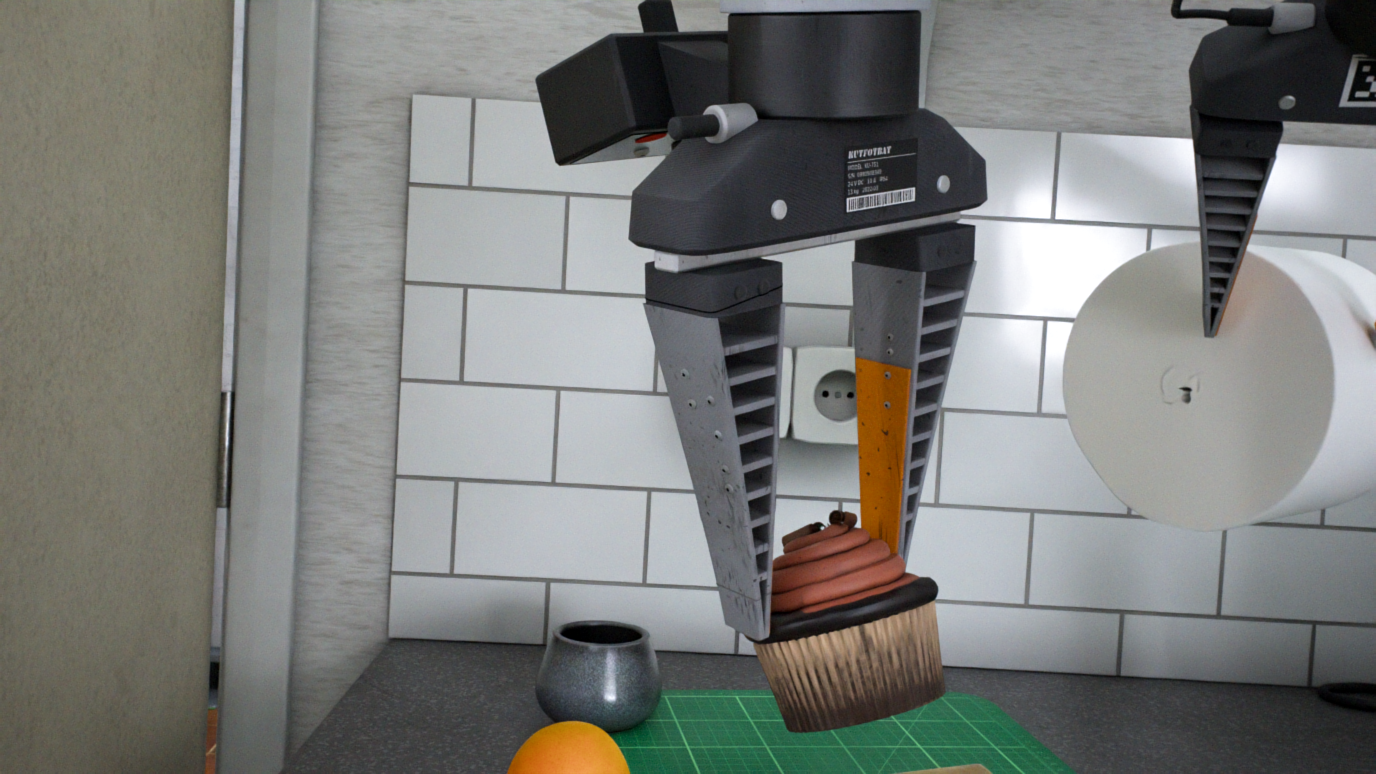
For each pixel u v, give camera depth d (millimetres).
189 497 991
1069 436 1055
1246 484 601
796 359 1008
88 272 806
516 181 1039
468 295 1043
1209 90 502
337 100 1041
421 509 1051
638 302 1045
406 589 1054
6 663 733
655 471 1052
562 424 1049
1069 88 1048
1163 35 1047
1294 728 960
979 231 1046
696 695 942
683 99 441
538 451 1050
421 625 1056
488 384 1047
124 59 840
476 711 893
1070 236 1047
